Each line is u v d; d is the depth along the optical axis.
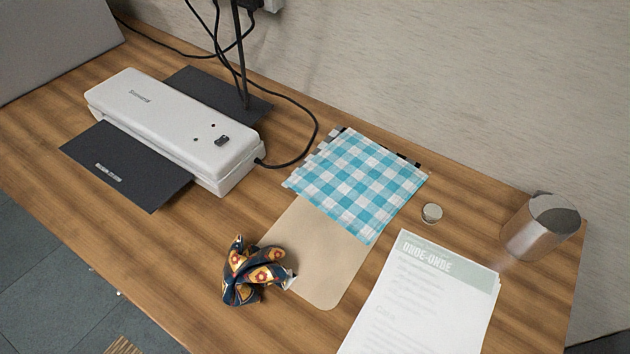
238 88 0.643
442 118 0.573
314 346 0.422
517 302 0.461
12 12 0.623
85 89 0.718
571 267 0.494
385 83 0.590
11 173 0.577
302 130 0.656
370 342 0.423
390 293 0.461
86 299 1.223
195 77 0.689
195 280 0.470
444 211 0.548
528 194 0.573
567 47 0.401
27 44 0.664
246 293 0.419
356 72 0.609
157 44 0.828
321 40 0.604
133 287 0.462
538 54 0.424
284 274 0.421
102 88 0.610
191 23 0.786
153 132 0.546
